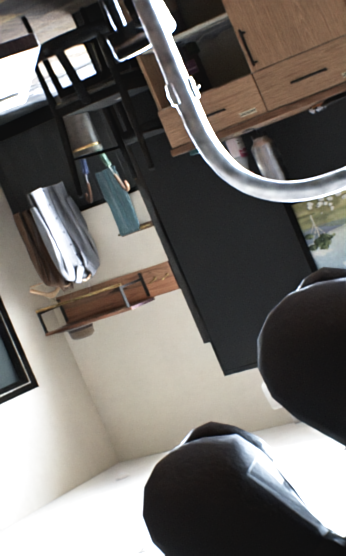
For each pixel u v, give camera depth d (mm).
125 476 10767
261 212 6820
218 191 6919
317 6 5837
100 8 6405
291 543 124
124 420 11445
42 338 11336
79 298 10949
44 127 11087
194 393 10996
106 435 11570
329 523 129
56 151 11087
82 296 10928
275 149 6504
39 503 10789
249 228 6880
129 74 6454
